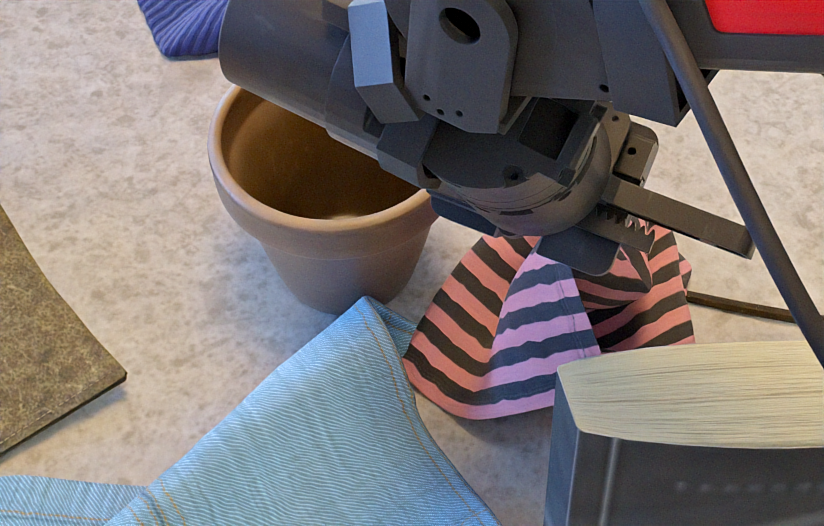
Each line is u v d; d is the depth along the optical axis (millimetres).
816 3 391
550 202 538
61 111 851
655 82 423
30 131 841
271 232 692
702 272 801
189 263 788
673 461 540
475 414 726
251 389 741
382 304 759
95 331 758
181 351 753
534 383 702
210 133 716
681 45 386
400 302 779
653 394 545
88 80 868
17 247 763
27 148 833
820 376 554
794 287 376
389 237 697
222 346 756
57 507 690
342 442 710
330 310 763
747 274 802
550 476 600
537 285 694
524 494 712
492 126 462
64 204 809
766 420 541
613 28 418
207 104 860
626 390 546
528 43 441
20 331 735
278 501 691
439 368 750
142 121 850
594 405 541
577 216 583
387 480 710
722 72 898
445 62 452
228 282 781
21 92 859
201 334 760
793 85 894
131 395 735
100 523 687
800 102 885
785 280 376
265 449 691
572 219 582
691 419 539
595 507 571
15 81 864
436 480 710
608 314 778
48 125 844
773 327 781
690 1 408
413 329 764
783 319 780
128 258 788
